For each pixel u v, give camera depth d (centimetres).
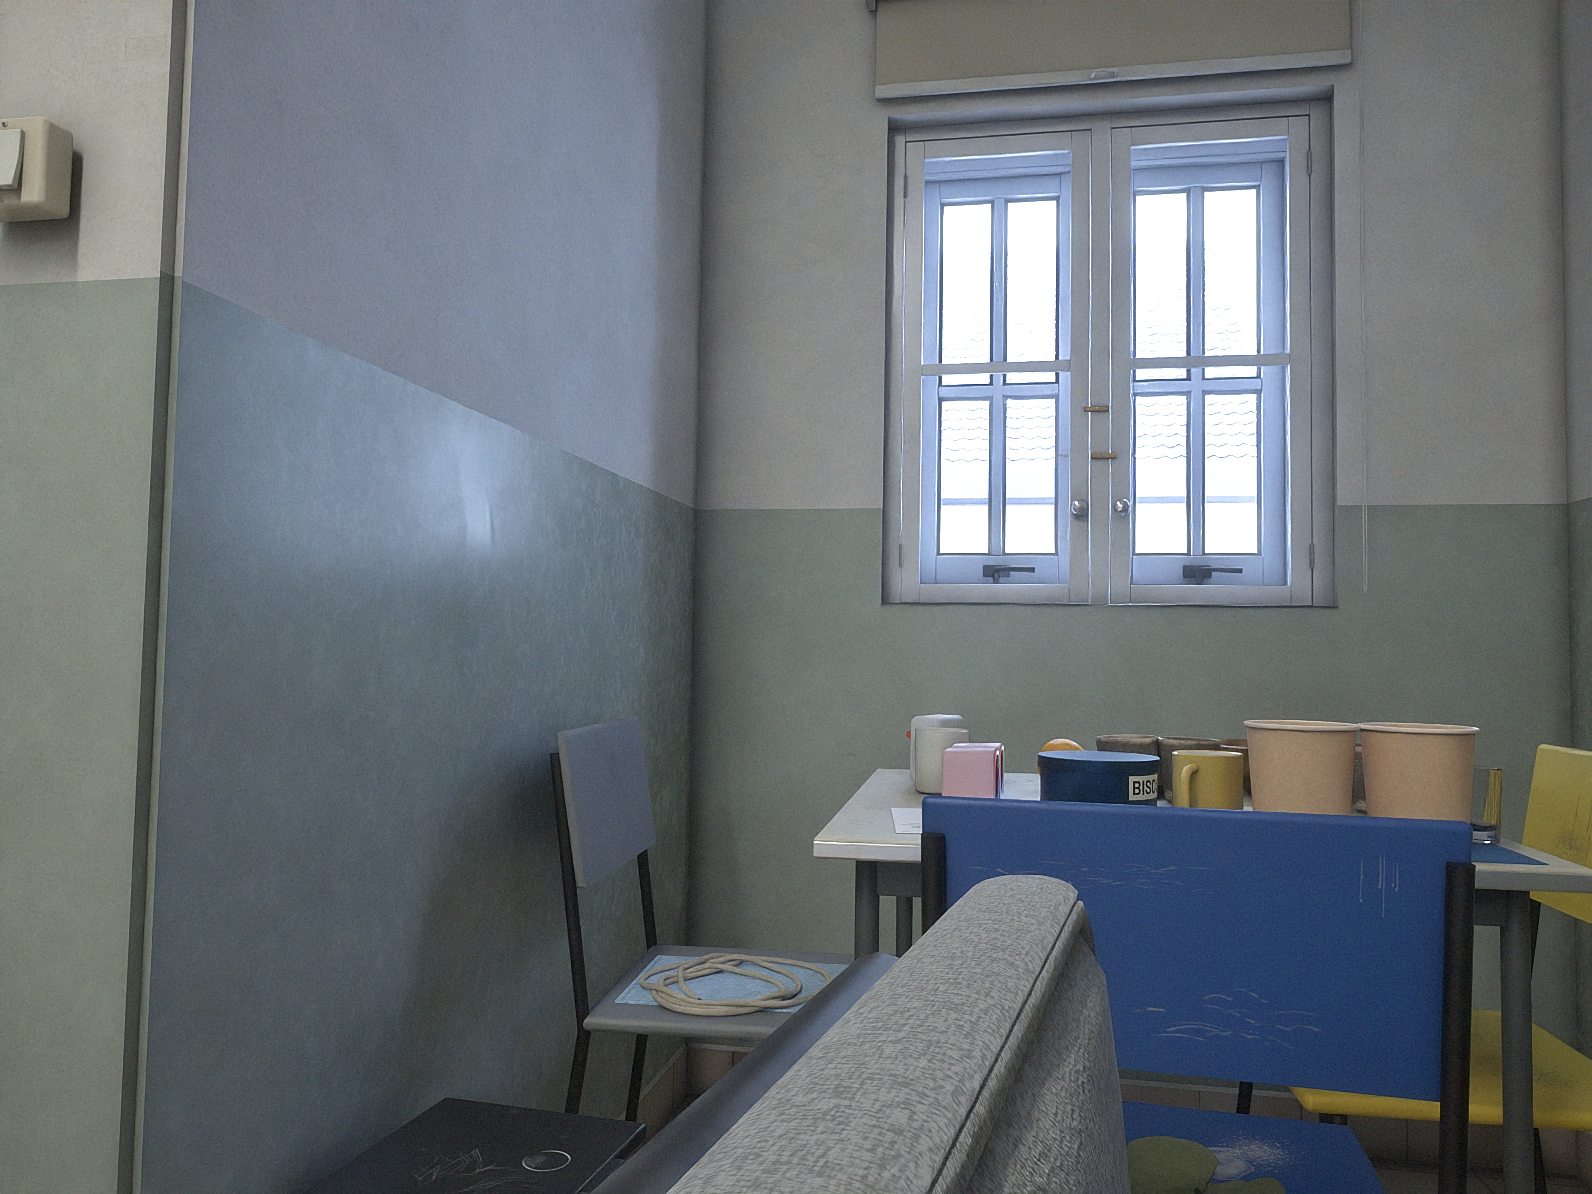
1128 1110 126.8
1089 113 248.7
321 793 119.1
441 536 143.3
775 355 253.3
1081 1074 18.5
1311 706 228.6
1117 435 244.6
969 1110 13.3
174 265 98.1
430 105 140.0
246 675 107.5
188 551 99.9
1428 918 84.9
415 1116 138.1
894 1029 14.9
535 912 171.8
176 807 98.7
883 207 250.6
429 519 140.4
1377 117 232.3
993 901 22.7
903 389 253.9
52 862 97.1
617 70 203.8
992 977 17.4
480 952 154.4
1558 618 221.1
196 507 100.9
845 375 250.1
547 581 175.3
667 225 232.8
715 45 260.0
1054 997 20.2
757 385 253.7
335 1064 121.9
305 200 115.8
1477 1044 150.7
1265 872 87.6
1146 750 162.5
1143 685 234.9
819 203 253.3
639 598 217.3
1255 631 231.4
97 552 97.9
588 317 191.0
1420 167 230.3
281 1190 113.1
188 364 99.8
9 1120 96.5
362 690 126.4
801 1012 22.3
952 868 93.8
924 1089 12.9
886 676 244.9
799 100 255.5
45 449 99.5
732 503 253.3
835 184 252.9
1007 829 92.3
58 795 97.4
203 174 101.5
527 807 168.8
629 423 211.2
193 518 100.5
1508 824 220.8
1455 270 228.0
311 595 117.2
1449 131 229.6
